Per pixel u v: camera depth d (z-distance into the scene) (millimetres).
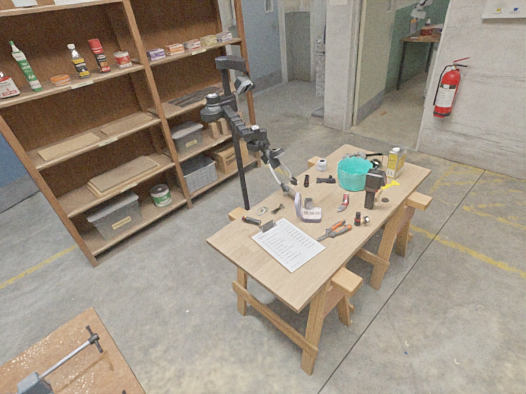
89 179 2495
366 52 3519
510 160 2766
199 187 2968
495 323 1762
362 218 1546
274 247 1442
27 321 2104
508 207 2505
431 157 3221
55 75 2084
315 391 1575
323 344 1763
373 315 1873
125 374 995
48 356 1074
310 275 1297
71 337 1122
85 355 1061
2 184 3165
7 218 3126
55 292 2281
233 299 2070
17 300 2260
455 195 2692
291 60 5671
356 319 1864
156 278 2286
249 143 1491
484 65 2565
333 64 3552
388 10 3635
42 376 943
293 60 5709
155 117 2418
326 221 1556
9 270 2520
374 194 1529
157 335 1915
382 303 1931
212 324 1937
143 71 2175
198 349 1816
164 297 2141
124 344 1891
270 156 1506
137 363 1787
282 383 1621
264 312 1717
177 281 2243
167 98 2708
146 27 2371
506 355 1625
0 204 3181
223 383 1651
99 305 2144
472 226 2377
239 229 1575
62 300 2214
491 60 2518
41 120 2122
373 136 3725
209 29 2744
